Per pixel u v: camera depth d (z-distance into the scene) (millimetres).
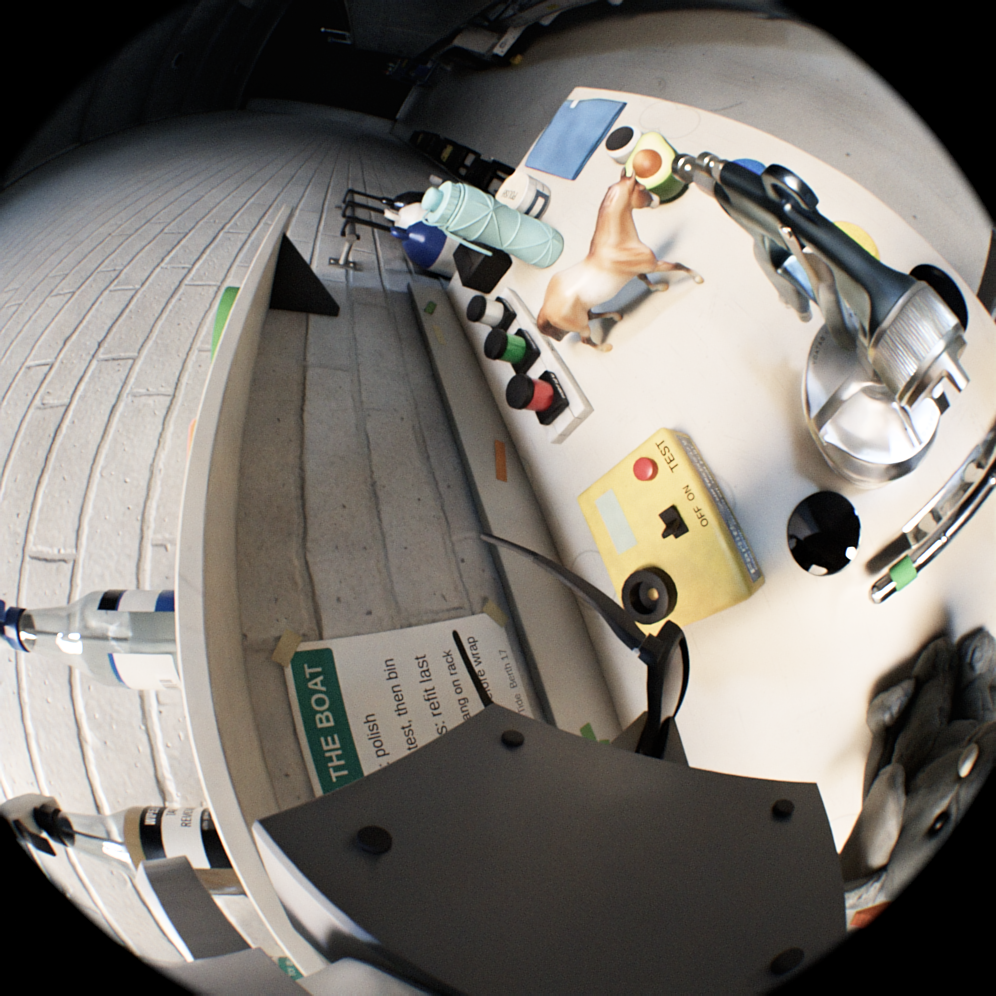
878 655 146
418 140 3641
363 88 4619
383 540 395
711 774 59
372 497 418
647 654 127
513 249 446
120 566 223
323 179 1085
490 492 489
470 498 493
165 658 144
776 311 229
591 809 52
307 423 426
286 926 57
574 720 356
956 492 93
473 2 620
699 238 281
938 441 109
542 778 63
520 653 398
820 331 113
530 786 60
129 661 129
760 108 494
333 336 539
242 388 303
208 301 441
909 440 78
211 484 174
